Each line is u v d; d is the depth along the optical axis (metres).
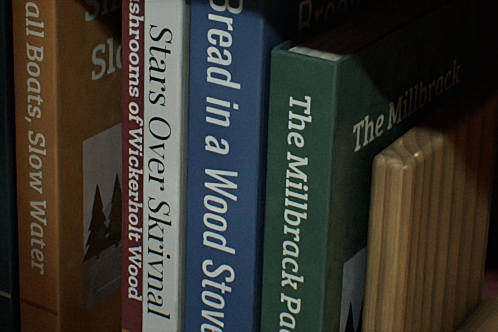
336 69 0.524
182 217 0.584
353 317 0.585
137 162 0.600
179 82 0.562
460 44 0.628
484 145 0.627
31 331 0.661
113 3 0.635
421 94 0.600
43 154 0.625
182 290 0.597
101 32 0.631
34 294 0.653
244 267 0.571
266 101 0.549
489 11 0.779
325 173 0.538
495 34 0.780
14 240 0.653
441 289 0.612
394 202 0.556
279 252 0.561
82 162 0.639
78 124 0.630
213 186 0.568
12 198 0.645
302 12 0.560
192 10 0.550
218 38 0.547
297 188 0.547
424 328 0.602
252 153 0.553
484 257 0.661
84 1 0.615
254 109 0.546
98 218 0.659
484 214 0.647
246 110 0.549
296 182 0.547
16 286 0.662
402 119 0.588
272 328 0.574
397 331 0.574
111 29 0.637
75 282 0.654
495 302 0.659
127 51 0.586
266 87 0.546
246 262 0.569
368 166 0.567
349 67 0.533
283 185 0.551
